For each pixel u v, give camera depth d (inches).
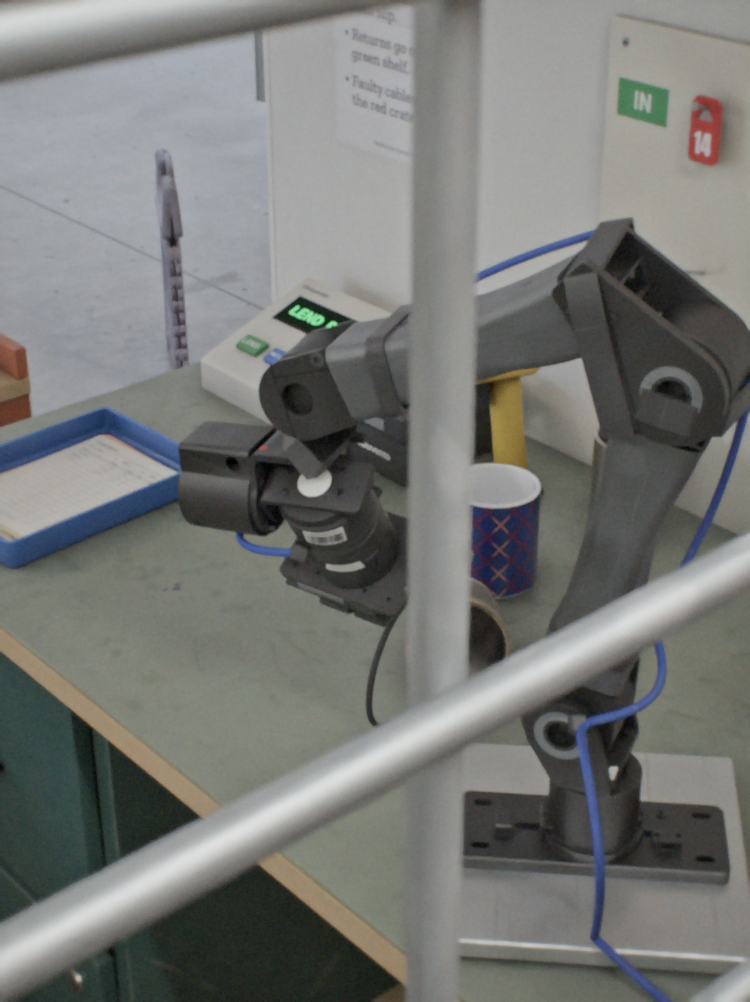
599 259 38.48
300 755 51.80
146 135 231.72
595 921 41.90
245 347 74.05
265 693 54.69
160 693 54.71
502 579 59.21
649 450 39.80
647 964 43.57
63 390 158.93
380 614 47.94
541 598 59.74
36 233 197.11
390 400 41.86
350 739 52.51
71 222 200.45
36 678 57.32
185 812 61.39
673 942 43.72
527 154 66.08
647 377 38.48
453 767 4.65
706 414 38.31
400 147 71.55
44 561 62.08
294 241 79.69
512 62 65.11
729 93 57.12
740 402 39.21
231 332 171.05
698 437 38.64
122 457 68.74
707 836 46.80
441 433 4.11
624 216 62.54
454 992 5.07
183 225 199.41
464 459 4.20
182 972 64.55
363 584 47.24
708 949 43.49
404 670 55.82
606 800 44.97
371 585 47.37
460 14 3.65
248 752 51.94
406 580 47.13
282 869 48.10
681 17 58.28
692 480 64.89
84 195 209.22
